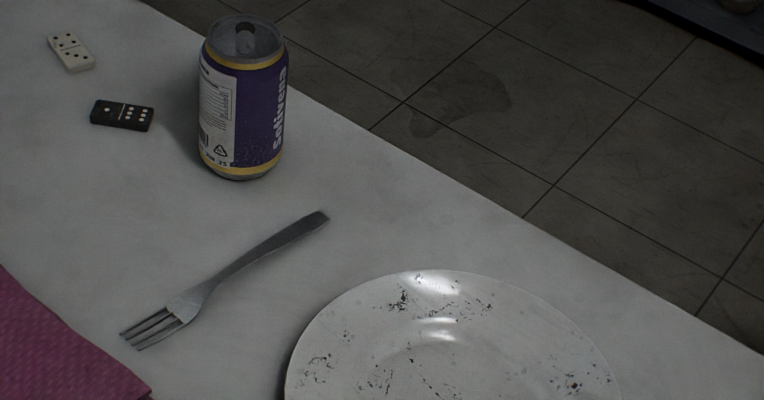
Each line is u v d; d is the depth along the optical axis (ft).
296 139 3.126
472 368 2.623
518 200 6.652
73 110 3.105
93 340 2.578
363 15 7.754
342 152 3.110
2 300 2.526
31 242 2.760
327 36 7.544
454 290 2.708
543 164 6.898
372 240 2.893
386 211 2.971
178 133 3.089
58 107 3.107
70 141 3.020
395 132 6.949
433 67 7.440
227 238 2.841
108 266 2.734
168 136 3.076
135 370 2.534
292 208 2.940
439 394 2.562
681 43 7.947
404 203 2.999
